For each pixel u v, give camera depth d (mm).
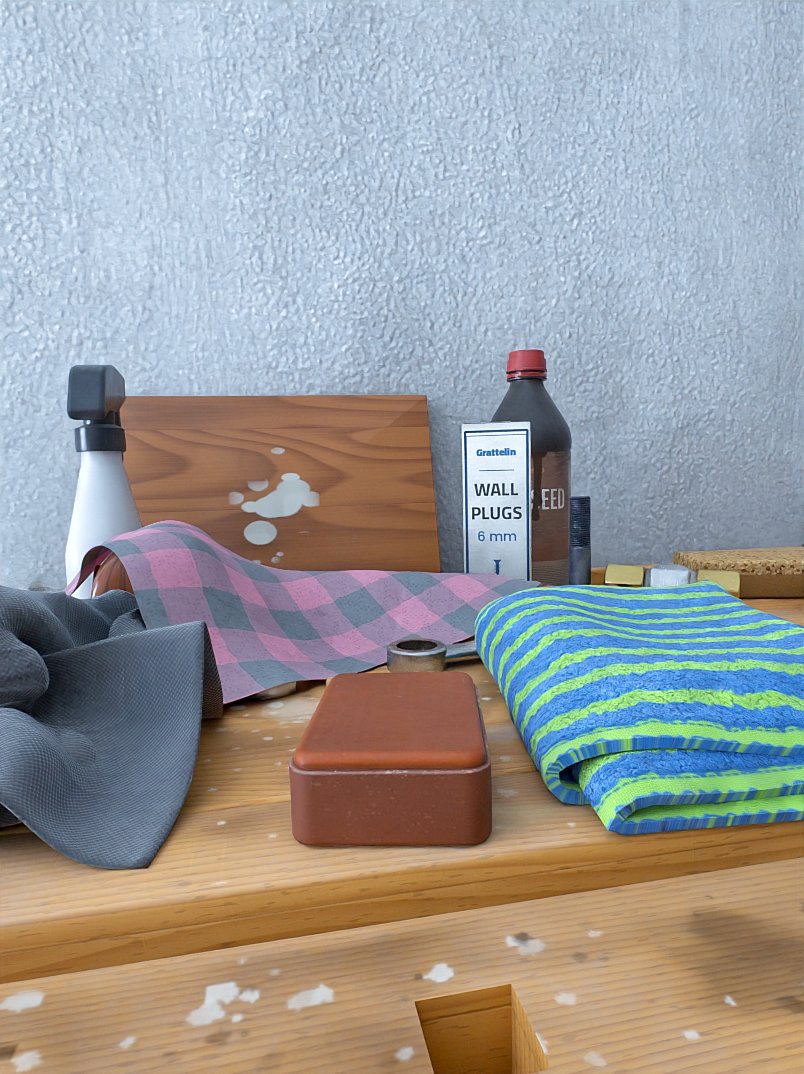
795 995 132
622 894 164
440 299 666
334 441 634
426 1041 134
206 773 236
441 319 669
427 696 230
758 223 724
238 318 626
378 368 660
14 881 176
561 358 695
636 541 733
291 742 261
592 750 201
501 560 499
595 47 670
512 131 661
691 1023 126
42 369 599
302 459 626
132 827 195
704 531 750
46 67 578
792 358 749
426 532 637
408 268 655
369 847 187
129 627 316
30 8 573
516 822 198
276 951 148
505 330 680
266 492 615
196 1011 132
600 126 680
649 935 150
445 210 657
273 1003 133
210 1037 126
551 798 212
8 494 604
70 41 580
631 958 143
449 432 682
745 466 750
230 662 315
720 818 192
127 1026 129
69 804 199
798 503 767
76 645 304
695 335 722
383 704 223
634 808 187
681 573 449
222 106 606
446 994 134
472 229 664
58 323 599
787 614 453
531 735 227
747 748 206
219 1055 122
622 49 676
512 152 664
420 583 444
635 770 195
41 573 614
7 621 226
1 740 196
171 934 166
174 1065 120
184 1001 134
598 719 213
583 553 482
